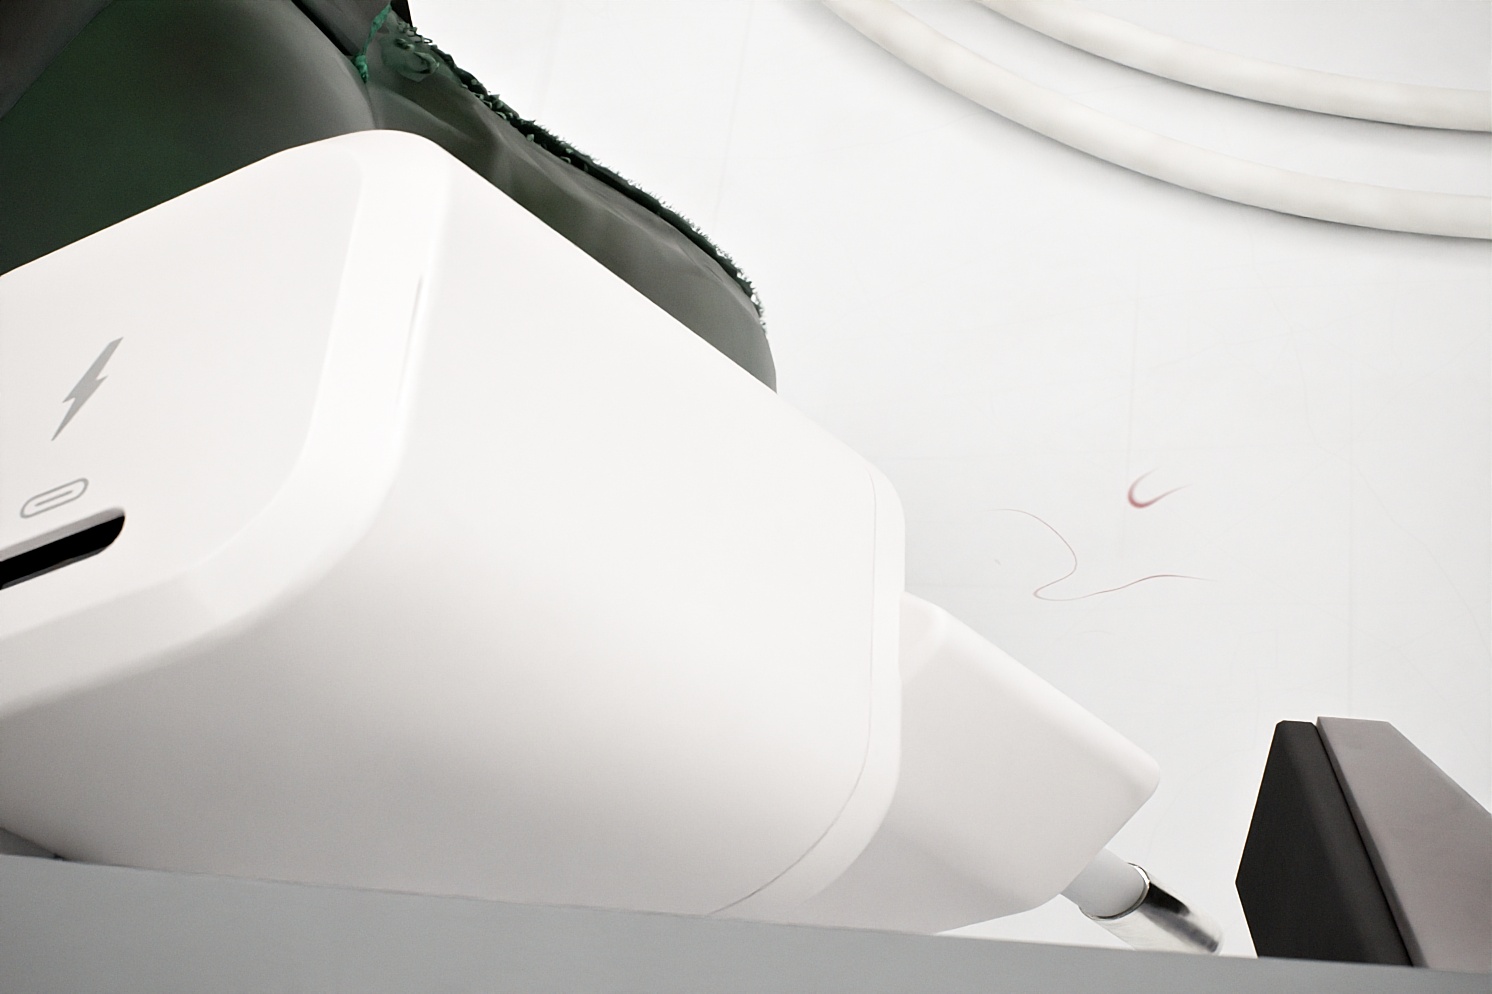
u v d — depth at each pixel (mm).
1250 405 283
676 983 83
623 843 120
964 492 279
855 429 285
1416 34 310
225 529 108
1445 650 265
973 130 306
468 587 110
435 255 116
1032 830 138
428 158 120
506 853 121
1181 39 312
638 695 116
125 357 121
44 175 172
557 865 121
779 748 122
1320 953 136
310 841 120
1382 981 87
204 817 119
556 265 123
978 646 133
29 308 128
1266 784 153
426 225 117
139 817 119
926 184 302
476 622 111
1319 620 268
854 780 125
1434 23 310
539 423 117
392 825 119
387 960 83
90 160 175
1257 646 267
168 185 179
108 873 86
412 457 109
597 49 318
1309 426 281
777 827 122
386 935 84
